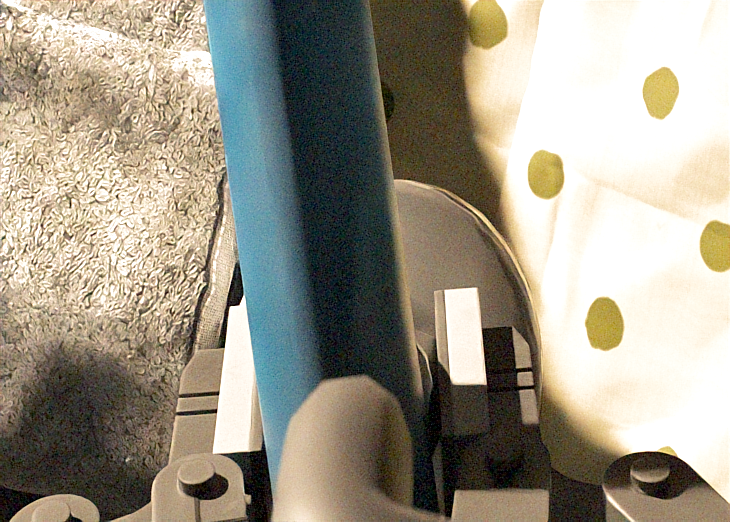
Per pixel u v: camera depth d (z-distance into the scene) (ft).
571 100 1.839
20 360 1.800
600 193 1.843
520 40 1.840
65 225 1.770
